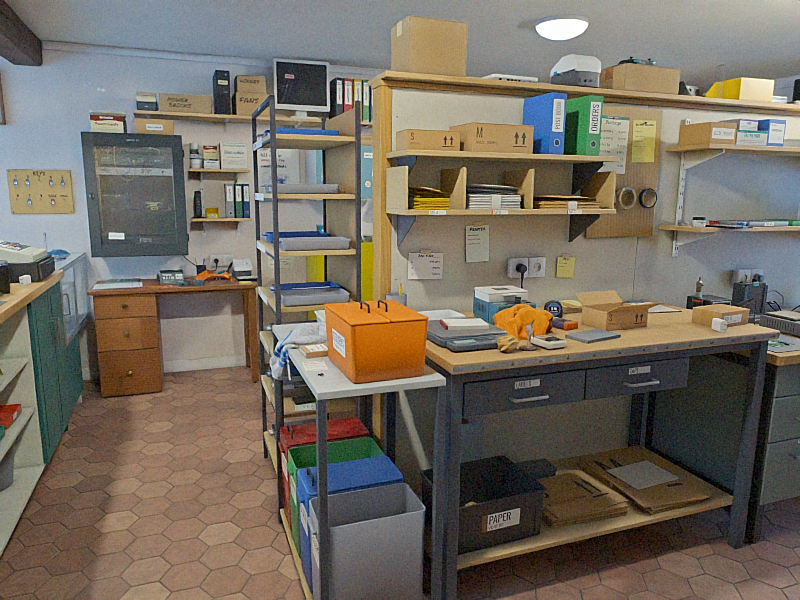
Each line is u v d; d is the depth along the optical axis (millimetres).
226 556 2245
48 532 2392
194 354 4546
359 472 2002
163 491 2724
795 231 3026
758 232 2936
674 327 2177
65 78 3939
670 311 2452
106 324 3838
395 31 2219
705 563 2226
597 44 3840
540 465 2529
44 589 2052
